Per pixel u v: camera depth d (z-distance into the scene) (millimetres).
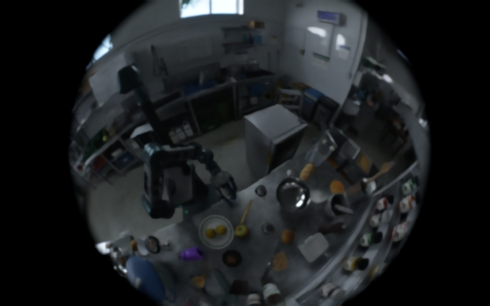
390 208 239
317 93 2085
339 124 2323
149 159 320
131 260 193
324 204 603
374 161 1795
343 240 384
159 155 352
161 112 1393
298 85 2280
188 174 707
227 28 1337
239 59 2145
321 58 1732
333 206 537
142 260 225
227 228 529
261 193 646
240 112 2361
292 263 402
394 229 110
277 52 2423
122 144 1329
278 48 2339
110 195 1192
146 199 380
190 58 1605
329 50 1476
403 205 134
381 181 1461
